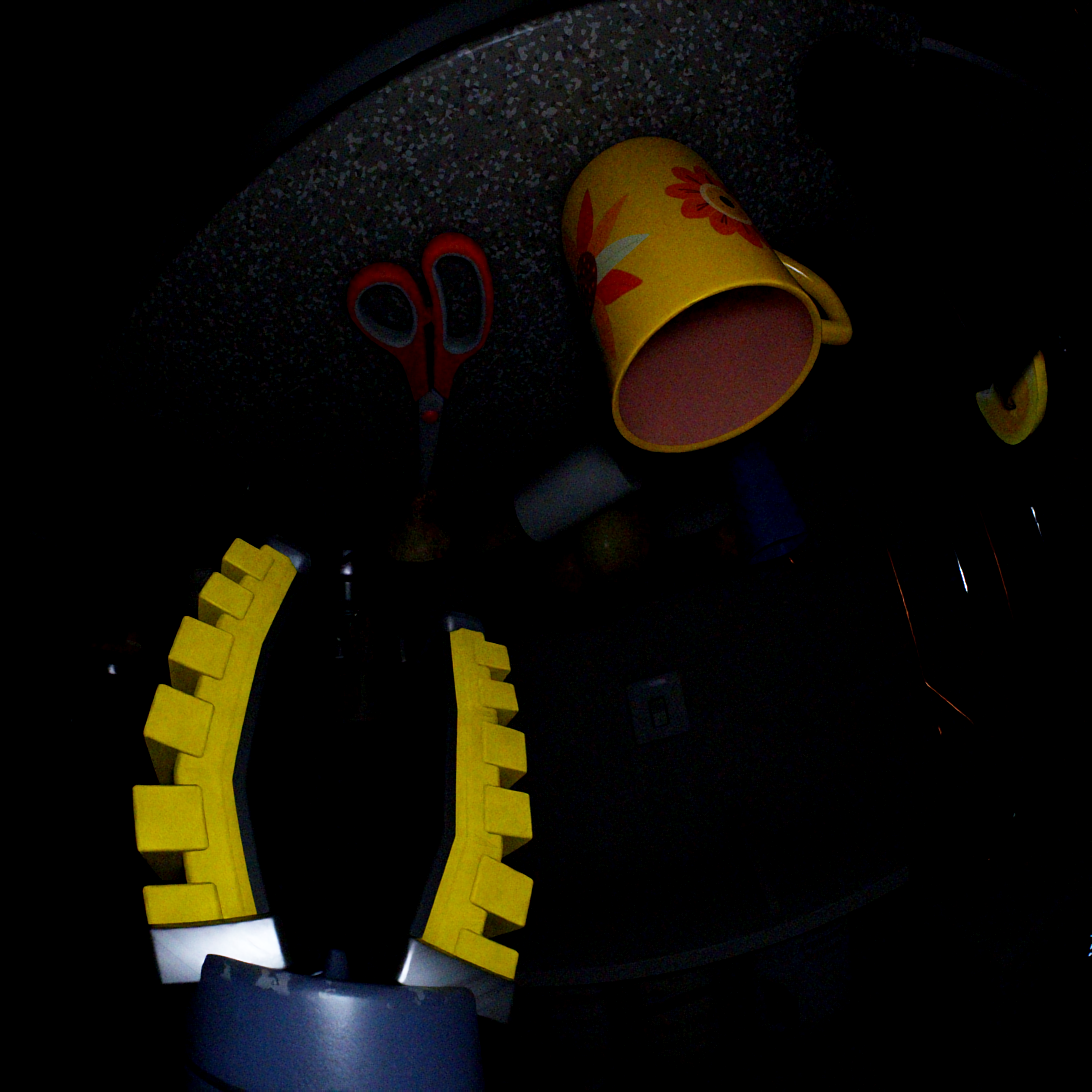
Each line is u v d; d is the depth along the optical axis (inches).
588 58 4.51
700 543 24.84
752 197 6.92
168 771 2.08
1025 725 15.15
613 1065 16.99
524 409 11.92
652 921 14.79
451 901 2.42
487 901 2.53
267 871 26.79
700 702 22.99
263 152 10.41
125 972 10.66
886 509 22.48
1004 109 7.67
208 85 18.11
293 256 6.30
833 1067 10.25
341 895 23.00
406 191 5.98
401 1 13.90
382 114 4.71
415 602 24.38
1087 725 9.48
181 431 8.77
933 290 19.98
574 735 24.40
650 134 5.75
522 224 7.07
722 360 7.35
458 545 18.86
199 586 13.02
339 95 9.12
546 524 14.09
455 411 11.36
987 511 19.81
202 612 2.75
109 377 6.39
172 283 5.57
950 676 18.41
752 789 20.72
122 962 10.89
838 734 20.06
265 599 3.08
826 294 6.17
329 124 4.57
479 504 16.10
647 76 4.81
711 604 24.36
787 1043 11.42
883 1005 13.10
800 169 6.25
